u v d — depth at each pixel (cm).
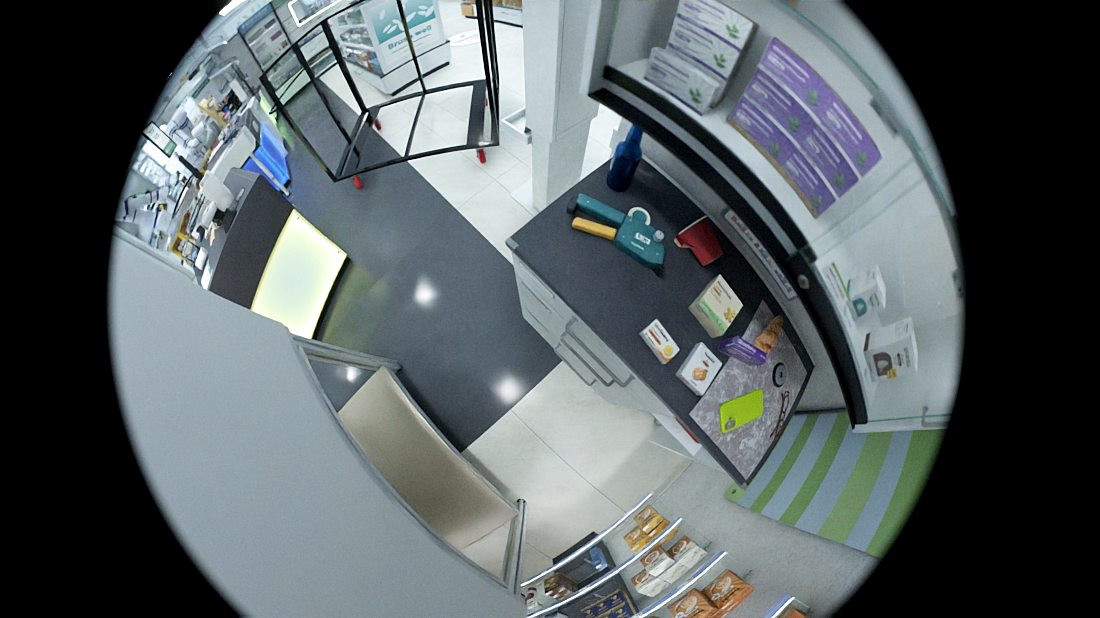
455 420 143.6
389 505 50.6
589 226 66.6
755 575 30.7
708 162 37.2
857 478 22.2
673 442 114.3
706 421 58.5
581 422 143.8
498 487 135.0
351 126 197.8
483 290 159.7
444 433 141.8
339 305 157.6
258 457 24.6
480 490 113.7
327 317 155.8
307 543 19.9
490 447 140.5
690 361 59.2
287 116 86.2
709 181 35.7
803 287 31.1
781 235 33.4
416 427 120.2
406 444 118.1
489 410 145.2
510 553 74.8
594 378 115.4
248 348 39.7
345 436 60.2
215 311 30.9
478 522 109.2
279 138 181.3
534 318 122.1
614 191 72.2
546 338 138.9
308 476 34.6
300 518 23.6
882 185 8.7
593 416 144.4
